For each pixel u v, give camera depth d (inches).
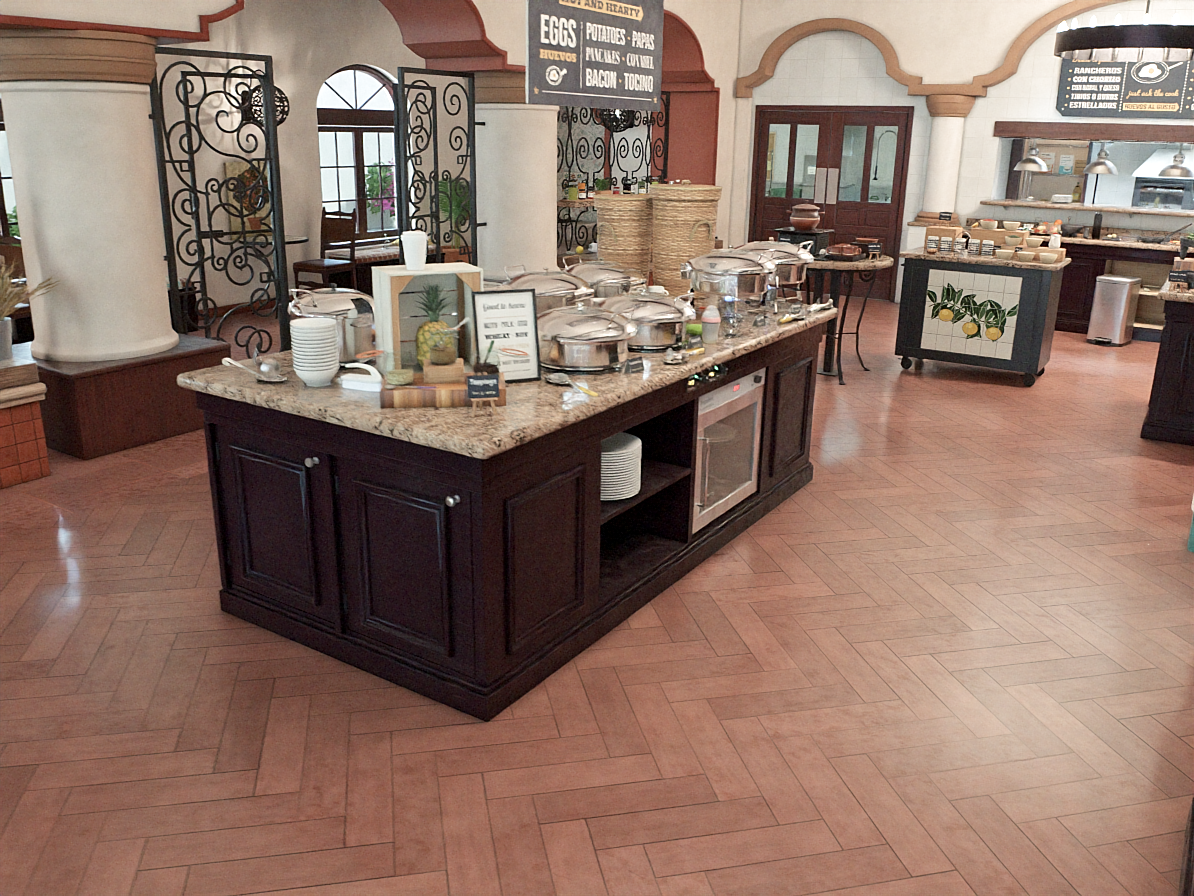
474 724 117.66
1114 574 161.32
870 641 138.71
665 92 422.76
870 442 230.27
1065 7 358.62
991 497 195.85
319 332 123.85
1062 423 248.87
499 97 321.67
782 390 182.76
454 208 444.88
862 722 119.26
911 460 217.79
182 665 129.11
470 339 138.49
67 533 170.44
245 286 378.90
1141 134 362.30
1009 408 262.07
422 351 133.00
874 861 95.96
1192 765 111.12
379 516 120.67
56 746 111.23
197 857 94.71
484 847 97.17
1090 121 371.64
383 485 118.55
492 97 322.41
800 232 281.87
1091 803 104.62
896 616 146.13
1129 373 305.61
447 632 117.99
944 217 301.71
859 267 271.89
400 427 111.13
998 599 151.97
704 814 102.54
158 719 117.04
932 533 177.36
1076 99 370.33
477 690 118.16
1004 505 191.62
